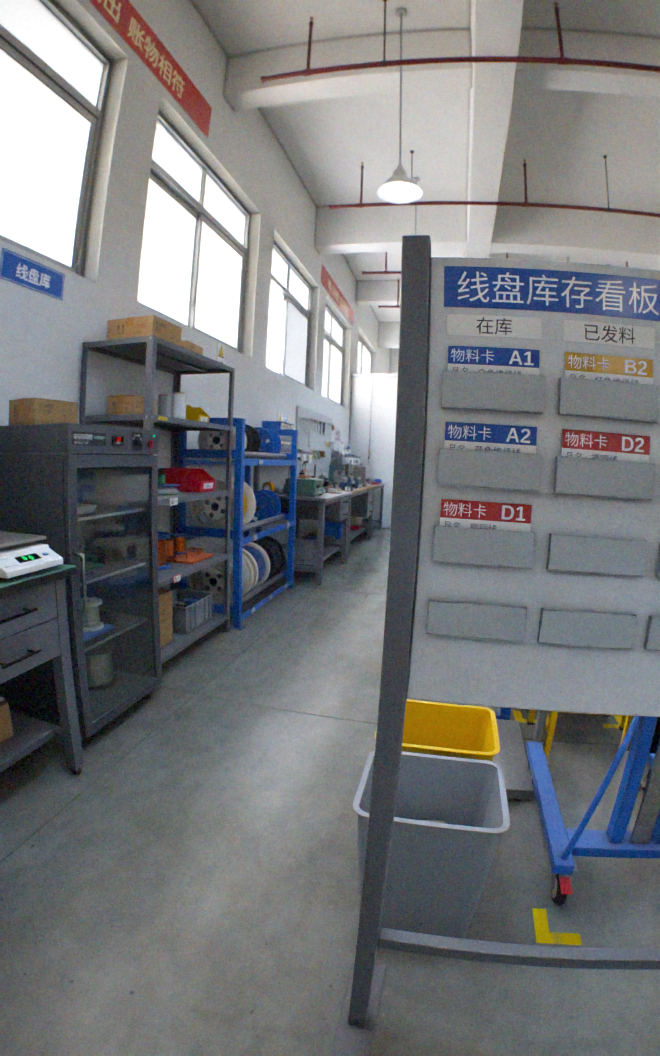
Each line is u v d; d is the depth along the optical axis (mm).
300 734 2189
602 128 3822
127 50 2217
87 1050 726
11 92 1714
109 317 2602
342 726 2277
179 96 2816
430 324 664
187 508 3728
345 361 9003
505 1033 819
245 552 4004
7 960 899
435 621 704
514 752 1925
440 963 1028
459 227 5814
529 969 987
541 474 656
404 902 1079
